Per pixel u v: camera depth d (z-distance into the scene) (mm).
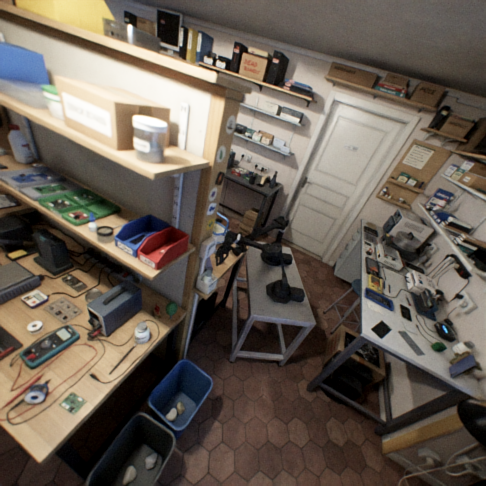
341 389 1692
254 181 2766
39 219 1426
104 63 707
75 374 808
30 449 639
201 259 986
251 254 1940
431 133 2155
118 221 878
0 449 1120
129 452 1210
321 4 1343
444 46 1341
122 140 541
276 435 1486
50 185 938
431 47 1409
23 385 745
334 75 2217
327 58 2333
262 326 2162
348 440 1579
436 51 1440
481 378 1211
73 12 666
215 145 669
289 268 1928
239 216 3728
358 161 2741
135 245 789
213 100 612
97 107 508
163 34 2756
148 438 1209
